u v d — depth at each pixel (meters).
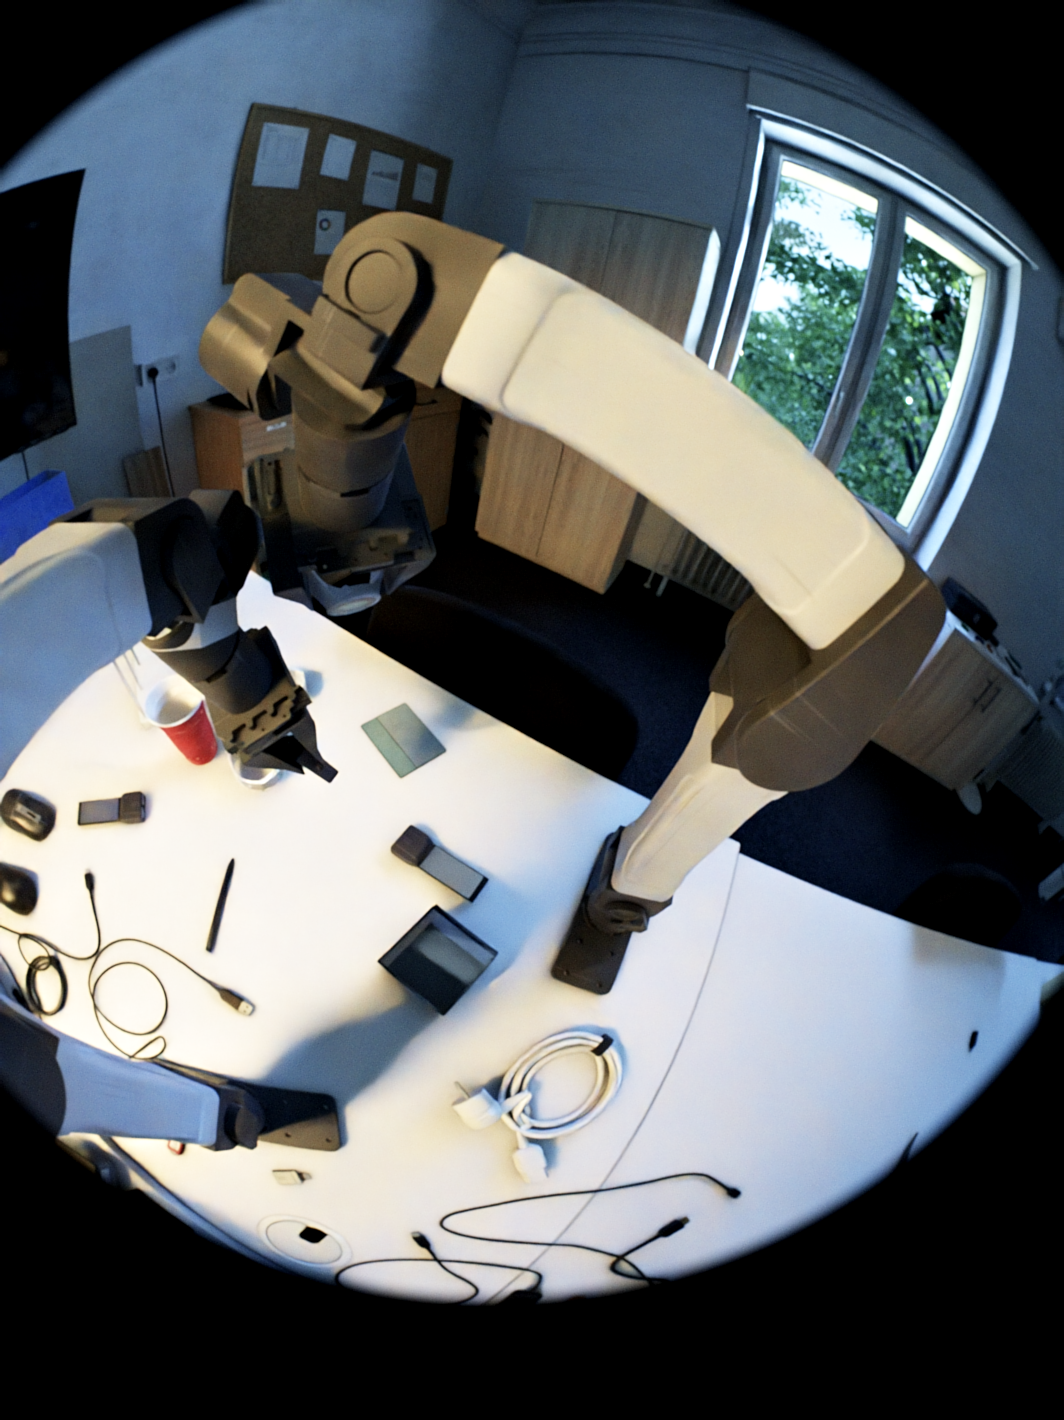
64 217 0.267
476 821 0.501
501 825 0.502
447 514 2.403
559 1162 0.191
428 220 0.102
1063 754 0.917
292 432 1.273
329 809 0.477
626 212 1.171
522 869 0.461
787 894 0.451
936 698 1.369
